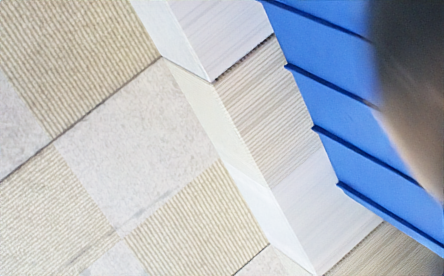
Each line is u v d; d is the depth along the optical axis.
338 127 0.931
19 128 0.917
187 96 0.999
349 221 1.068
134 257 1.048
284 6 0.847
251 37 0.905
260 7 0.898
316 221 1.039
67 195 0.973
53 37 0.903
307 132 0.986
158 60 0.976
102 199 0.998
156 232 1.052
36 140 0.932
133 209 1.024
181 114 1.015
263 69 0.926
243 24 0.894
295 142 0.982
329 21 0.796
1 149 0.914
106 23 0.929
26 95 0.909
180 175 1.043
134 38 0.952
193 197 1.063
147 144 1.005
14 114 0.909
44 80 0.914
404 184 0.885
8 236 0.952
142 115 0.989
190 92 0.978
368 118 0.857
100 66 0.942
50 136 0.938
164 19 0.879
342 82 0.854
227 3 0.876
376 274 1.125
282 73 0.941
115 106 0.967
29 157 0.934
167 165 1.029
